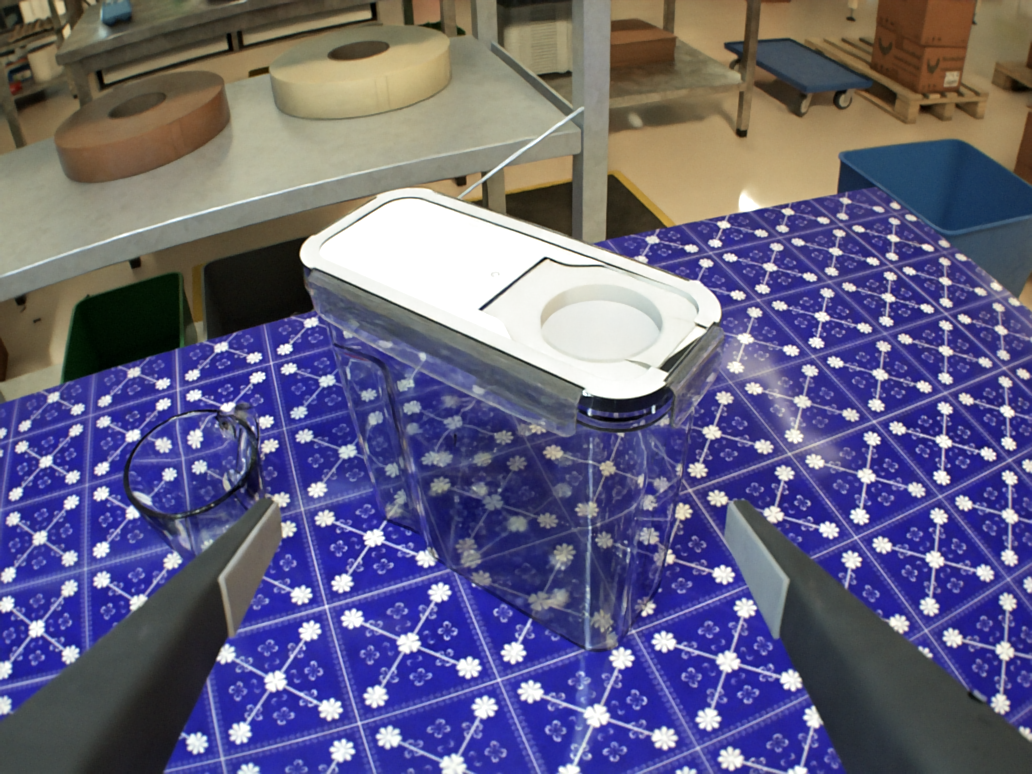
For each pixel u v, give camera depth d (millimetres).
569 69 2828
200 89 894
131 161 815
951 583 460
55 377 1184
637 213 2483
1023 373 609
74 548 498
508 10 2589
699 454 555
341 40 995
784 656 433
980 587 455
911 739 86
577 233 954
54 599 465
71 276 726
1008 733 83
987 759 79
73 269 723
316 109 892
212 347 662
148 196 783
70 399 617
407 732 407
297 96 889
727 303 686
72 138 823
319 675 433
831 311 676
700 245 757
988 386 598
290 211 785
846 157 1491
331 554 499
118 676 96
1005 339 644
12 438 582
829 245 758
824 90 3024
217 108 879
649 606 465
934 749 83
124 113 903
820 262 734
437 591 477
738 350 638
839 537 495
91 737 82
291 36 2164
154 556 495
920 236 774
